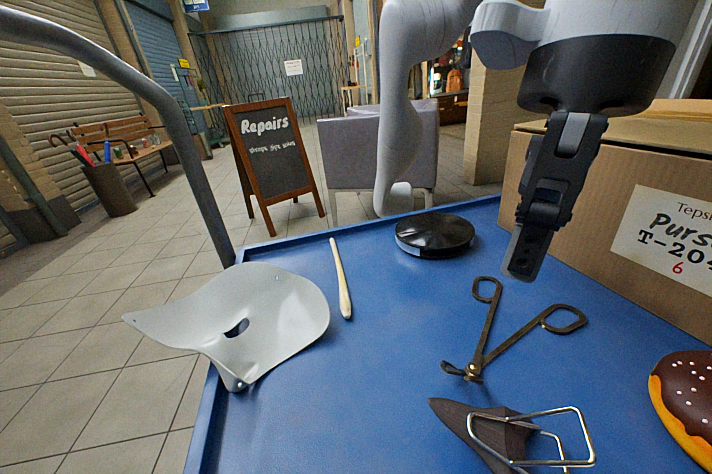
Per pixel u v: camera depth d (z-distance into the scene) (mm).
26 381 1138
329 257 445
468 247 411
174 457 828
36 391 1092
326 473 198
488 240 434
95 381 1098
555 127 150
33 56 2777
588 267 335
